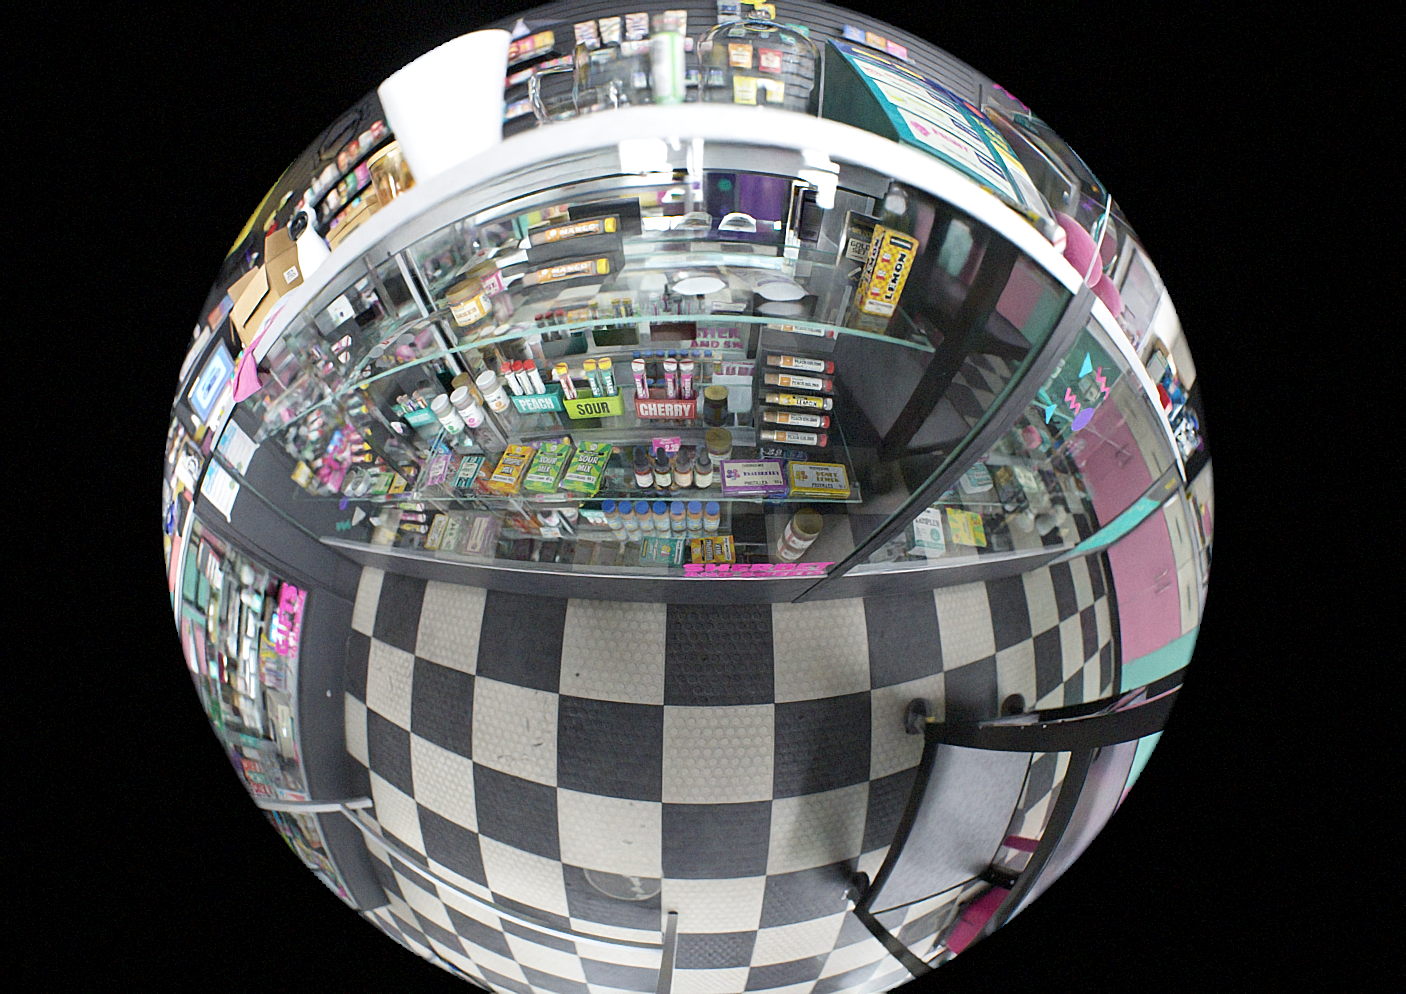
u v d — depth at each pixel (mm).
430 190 68
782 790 627
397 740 613
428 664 775
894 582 737
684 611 888
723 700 767
